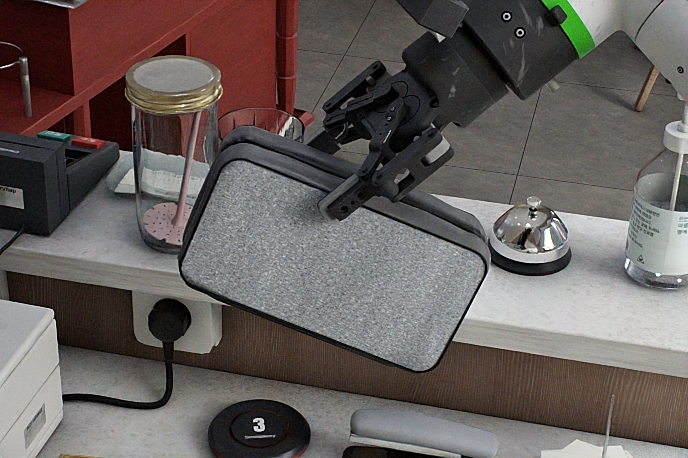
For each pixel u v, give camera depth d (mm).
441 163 1074
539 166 3898
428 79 1086
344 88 1174
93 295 1544
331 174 1118
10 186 1446
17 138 1460
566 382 1463
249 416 1465
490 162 3909
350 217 1109
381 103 1128
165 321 1462
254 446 1425
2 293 1550
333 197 1091
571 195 3770
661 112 4196
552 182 3826
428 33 1105
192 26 2909
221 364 1551
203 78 1377
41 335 1387
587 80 4364
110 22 2631
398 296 1136
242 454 1413
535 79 1090
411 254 1121
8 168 1435
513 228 1430
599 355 1354
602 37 1096
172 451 1438
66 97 2579
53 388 1432
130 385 1526
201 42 3061
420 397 1513
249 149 1099
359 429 1390
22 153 1434
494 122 4110
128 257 1438
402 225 1111
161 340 1479
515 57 1072
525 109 4186
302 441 1433
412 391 1512
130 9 2683
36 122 2496
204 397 1513
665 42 1054
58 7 2507
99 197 1535
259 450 1420
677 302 1399
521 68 1077
